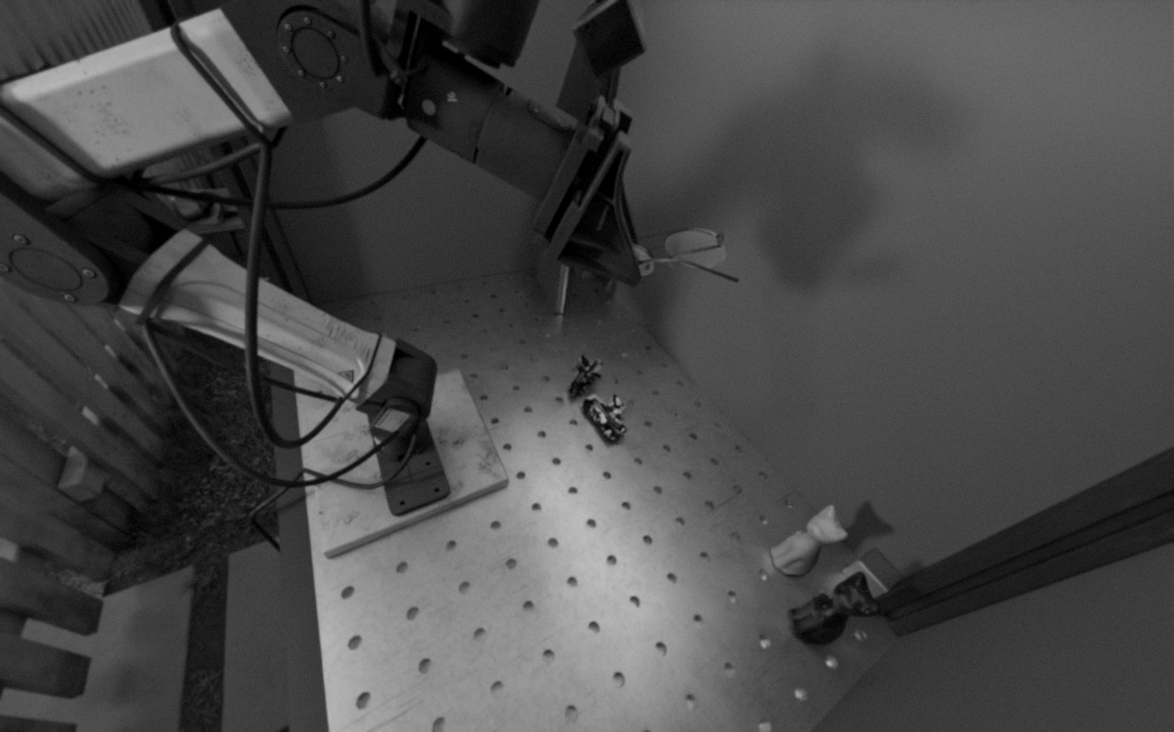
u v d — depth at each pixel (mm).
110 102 236
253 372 229
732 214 565
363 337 422
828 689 423
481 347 716
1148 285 282
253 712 868
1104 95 278
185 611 974
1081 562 319
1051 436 344
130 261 292
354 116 583
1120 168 280
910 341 417
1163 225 271
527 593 448
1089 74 281
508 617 430
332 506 471
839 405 501
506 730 367
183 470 1198
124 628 937
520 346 732
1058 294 320
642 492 557
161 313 329
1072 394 327
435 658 397
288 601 416
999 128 325
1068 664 237
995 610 365
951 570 402
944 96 348
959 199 356
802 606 453
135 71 228
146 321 328
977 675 290
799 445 567
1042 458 353
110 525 996
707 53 535
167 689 875
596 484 556
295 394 596
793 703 410
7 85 230
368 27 211
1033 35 298
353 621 409
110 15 1660
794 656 440
